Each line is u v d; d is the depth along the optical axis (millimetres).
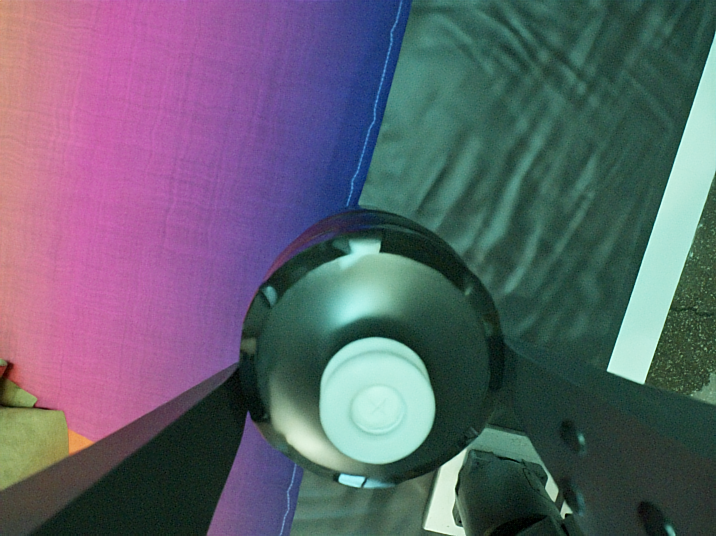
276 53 262
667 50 257
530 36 258
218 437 87
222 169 272
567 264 275
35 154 274
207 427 83
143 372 292
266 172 272
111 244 281
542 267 276
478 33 259
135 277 283
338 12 258
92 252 282
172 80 266
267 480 300
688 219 272
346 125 267
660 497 54
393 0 256
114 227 279
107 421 297
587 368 75
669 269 277
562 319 280
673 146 264
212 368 290
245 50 262
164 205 276
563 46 258
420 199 273
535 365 82
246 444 297
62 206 278
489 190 271
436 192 272
